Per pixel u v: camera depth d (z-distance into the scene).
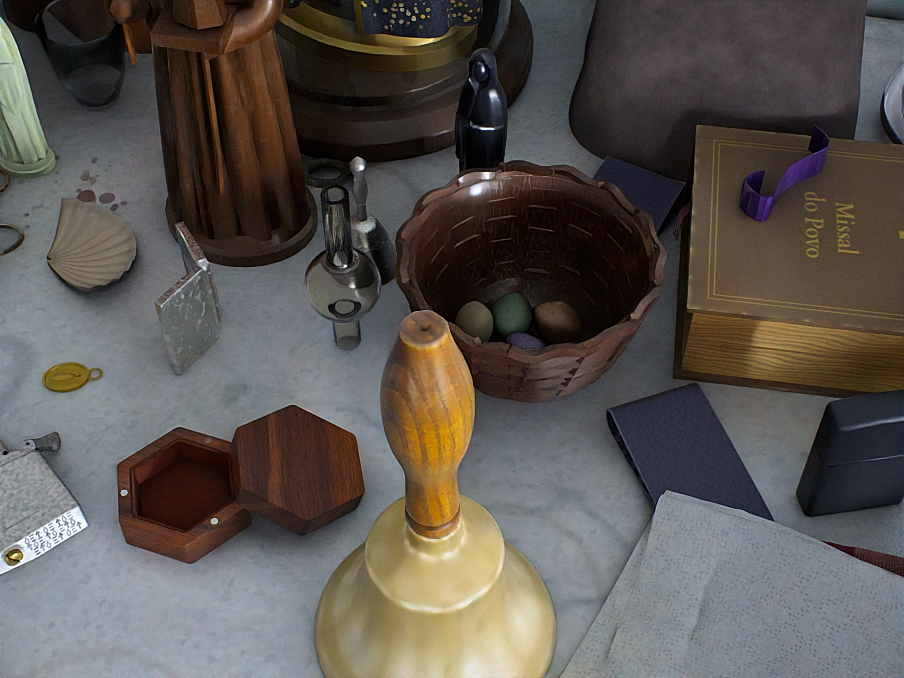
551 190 0.530
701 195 0.537
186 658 0.452
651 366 0.534
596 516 0.489
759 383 0.526
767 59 0.554
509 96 0.626
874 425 0.447
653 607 0.455
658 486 0.490
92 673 0.449
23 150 0.595
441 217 0.522
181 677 0.448
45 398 0.524
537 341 0.517
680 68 0.570
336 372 0.532
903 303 0.500
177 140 0.530
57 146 0.618
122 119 0.631
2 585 0.470
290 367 0.534
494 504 0.492
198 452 0.496
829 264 0.513
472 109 0.540
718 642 0.439
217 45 0.468
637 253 0.511
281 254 0.569
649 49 0.569
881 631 0.439
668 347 0.541
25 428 0.514
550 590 0.469
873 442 0.455
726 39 0.553
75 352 0.539
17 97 0.572
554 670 0.449
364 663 0.434
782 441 0.511
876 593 0.444
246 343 0.542
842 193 0.538
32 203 0.594
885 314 0.496
